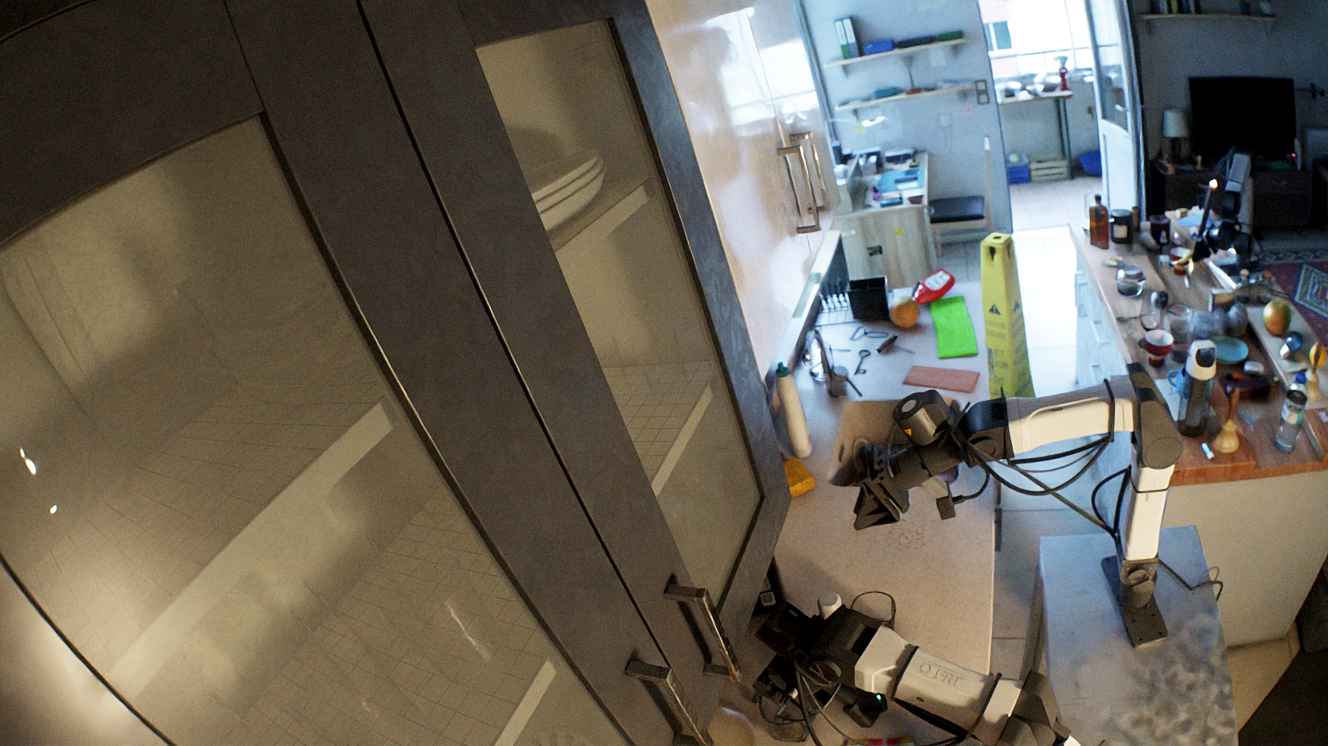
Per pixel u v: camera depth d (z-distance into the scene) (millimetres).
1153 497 707
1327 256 2467
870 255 3523
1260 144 2784
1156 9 2769
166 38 189
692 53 659
